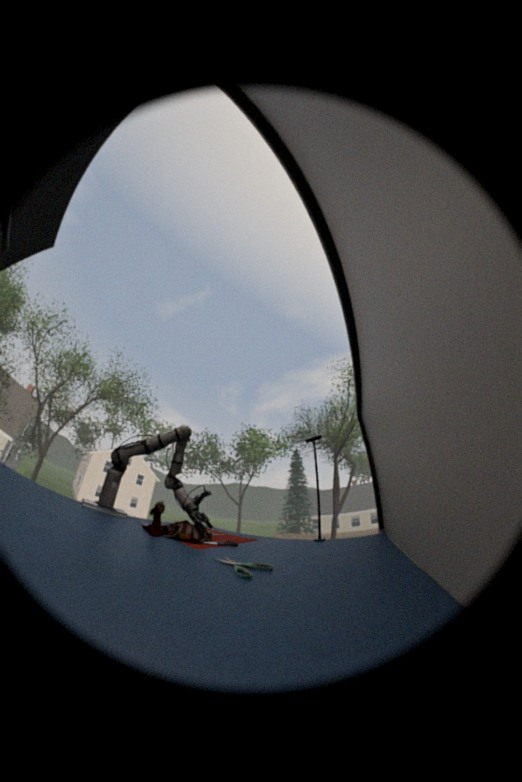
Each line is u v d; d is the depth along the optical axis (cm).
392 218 10.0
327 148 7.9
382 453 56.7
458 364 10.4
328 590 18.3
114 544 25.6
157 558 28.2
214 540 63.7
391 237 12.5
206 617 10.6
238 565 35.4
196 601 14.4
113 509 53.8
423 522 18.4
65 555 9.9
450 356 11.5
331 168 11.4
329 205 21.4
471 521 6.1
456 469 11.4
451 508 10.8
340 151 7.0
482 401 7.3
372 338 39.3
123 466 69.4
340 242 29.0
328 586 20.0
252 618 11.6
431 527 14.9
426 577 9.7
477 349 7.1
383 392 43.1
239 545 60.1
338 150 7.0
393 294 19.9
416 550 18.2
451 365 11.6
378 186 7.8
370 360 48.3
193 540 55.1
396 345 26.1
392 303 21.5
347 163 8.2
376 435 64.3
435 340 13.6
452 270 6.6
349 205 15.8
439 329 12.2
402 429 32.2
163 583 17.3
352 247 25.0
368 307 33.4
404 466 32.2
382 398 45.4
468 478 8.7
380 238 14.8
